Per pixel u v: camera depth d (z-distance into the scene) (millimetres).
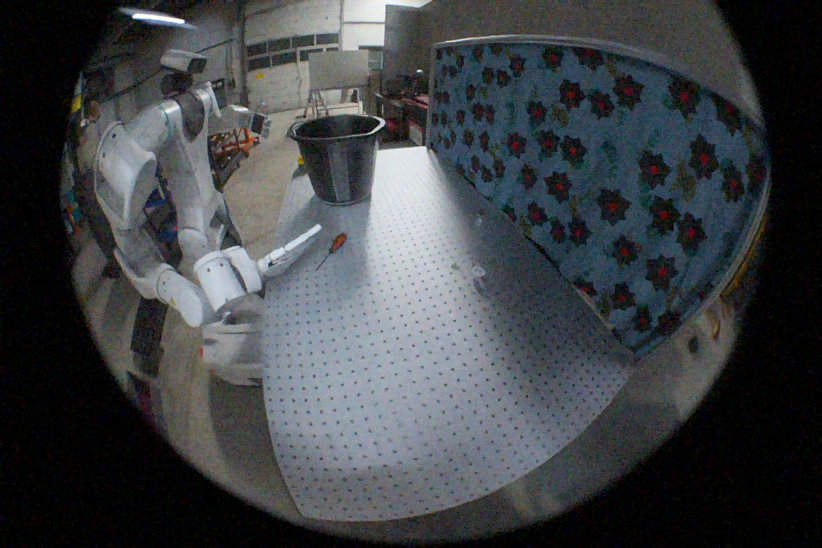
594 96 371
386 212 750
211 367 405
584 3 766
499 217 749
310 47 5781
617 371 232
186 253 358
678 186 208
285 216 693
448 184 935
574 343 336
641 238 302
